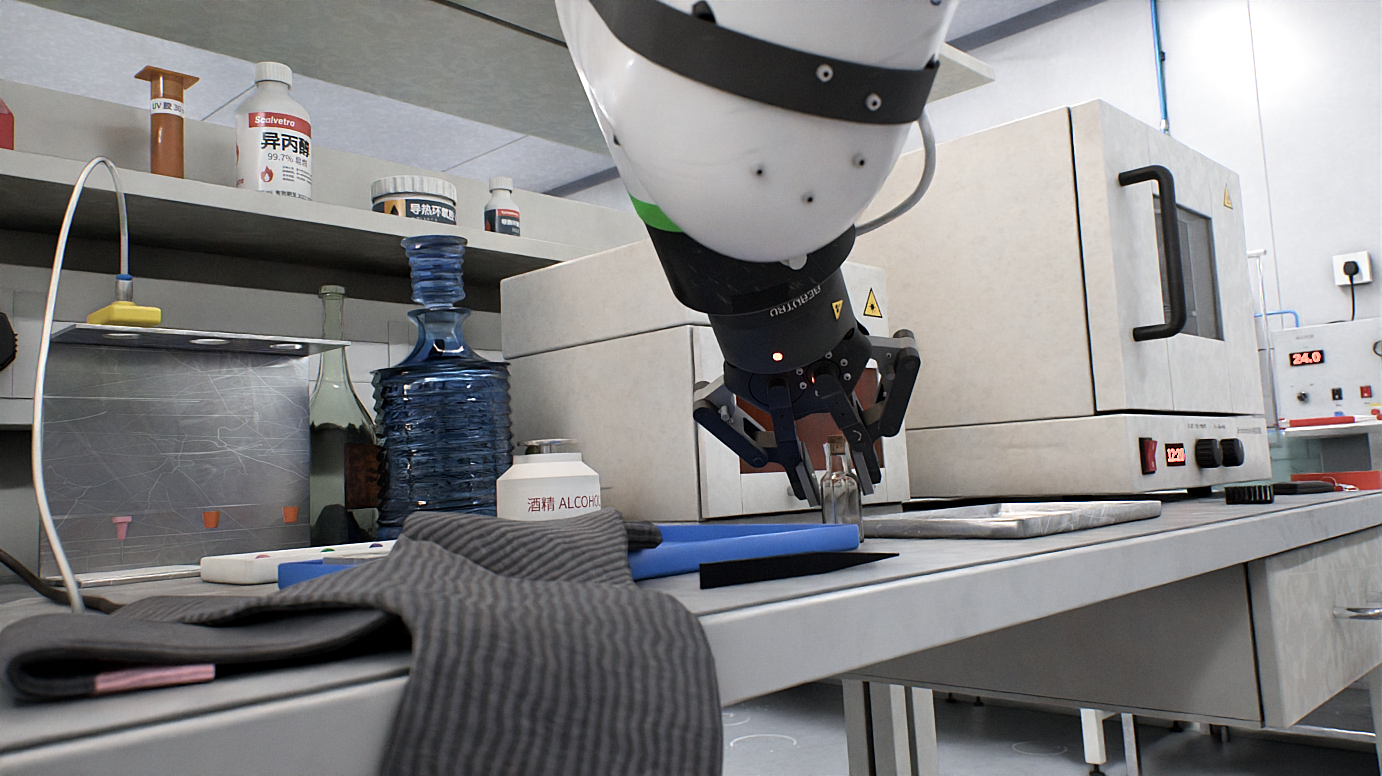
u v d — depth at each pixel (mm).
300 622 318
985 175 1072
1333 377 3017
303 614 326
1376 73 3082
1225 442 1131
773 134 306
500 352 1103
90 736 215
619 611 320
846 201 327
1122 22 3598
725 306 501
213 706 232
